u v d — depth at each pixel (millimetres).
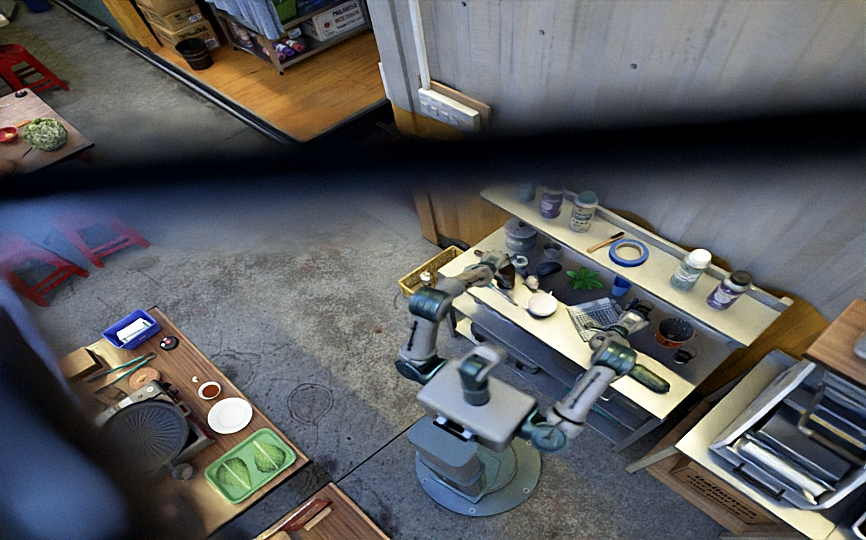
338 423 2668
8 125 3159
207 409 2014
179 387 2077
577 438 2532
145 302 3199
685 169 95
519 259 2174
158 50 4412
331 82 3944
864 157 92
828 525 1507
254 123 3984
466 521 2354
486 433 1370
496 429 1371
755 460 1525
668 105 106
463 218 2847
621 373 1360
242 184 105
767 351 1875
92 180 111
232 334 3021
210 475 1854
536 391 2686
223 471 1863
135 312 2211
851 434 1389
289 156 109
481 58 1718
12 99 3320
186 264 3347
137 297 3225
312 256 3306
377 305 3060
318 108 3772
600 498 2366
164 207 104
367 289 3130
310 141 111
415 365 1506
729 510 2054
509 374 2752
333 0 3903
